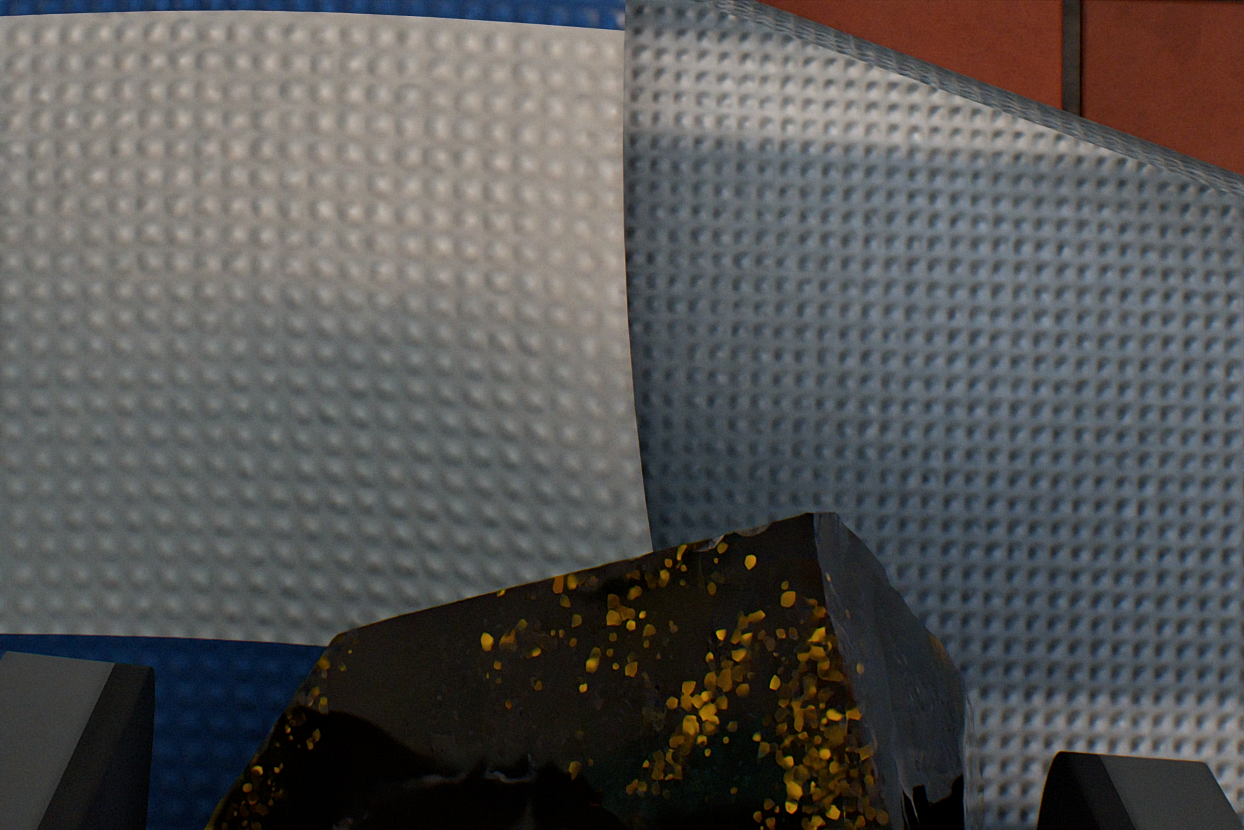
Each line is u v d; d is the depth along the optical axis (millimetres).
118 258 177
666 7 183
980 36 1067
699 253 177
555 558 173
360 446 175
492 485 174
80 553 175
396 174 176
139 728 154
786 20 186
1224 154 1053
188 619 174
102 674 154
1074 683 171
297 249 176
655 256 177
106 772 141
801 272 177
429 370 175
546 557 173
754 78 180
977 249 176
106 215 178
